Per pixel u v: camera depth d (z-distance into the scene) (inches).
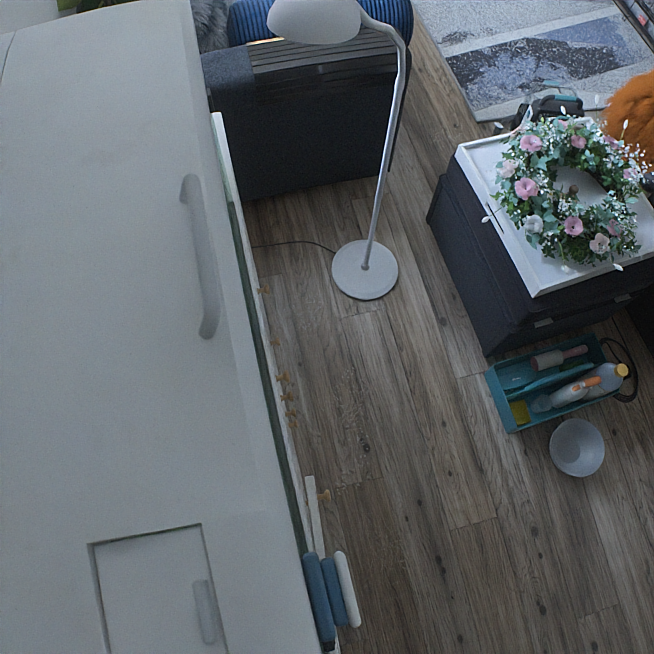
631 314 64.62
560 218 50.22
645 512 57.91
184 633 11.49
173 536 12.34
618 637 52.73
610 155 50.65
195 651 11.34
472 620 54.17
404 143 78.14
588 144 50.07
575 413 62.72
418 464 60.84
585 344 64.99
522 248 51.26
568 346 65.77
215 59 51.79
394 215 73.30
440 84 83.05
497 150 55.90
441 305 68.21
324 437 62.13
